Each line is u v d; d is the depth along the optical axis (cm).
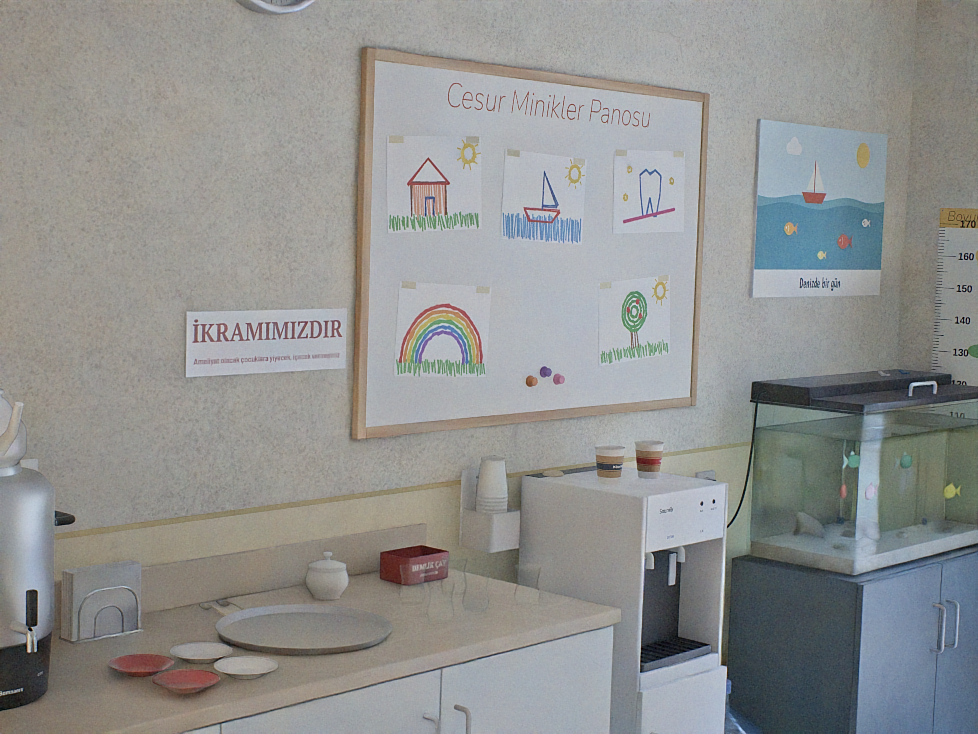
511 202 384.3
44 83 293.8
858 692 434.1
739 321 459.4
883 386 472.2
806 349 486.1
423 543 372.1
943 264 513.9
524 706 316.2
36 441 298.6
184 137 317.0
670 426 439.8
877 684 441.2
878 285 511.1
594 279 409.2
